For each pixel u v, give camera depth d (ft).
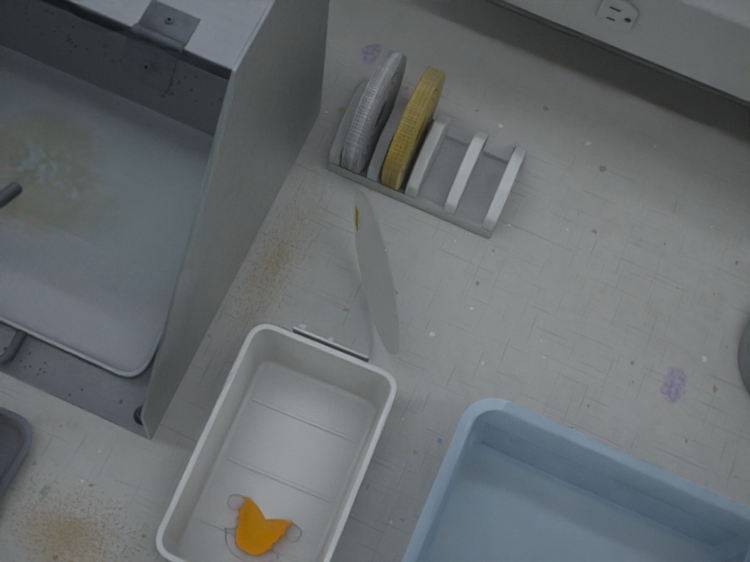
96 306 3.114
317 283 3.204
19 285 3.120
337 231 3.265
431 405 3.102
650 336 3.218
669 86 3.515
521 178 3.367
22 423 2.960
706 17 2.914
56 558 2.890
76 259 3.158
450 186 3.326
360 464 2.867
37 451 2.983
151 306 3.125
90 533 2.919
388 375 2.917
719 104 3.505
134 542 2.919
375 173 3.237
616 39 3.123
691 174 3.411
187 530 2.927
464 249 3.273
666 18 2.976
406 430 3.073
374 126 3.168
